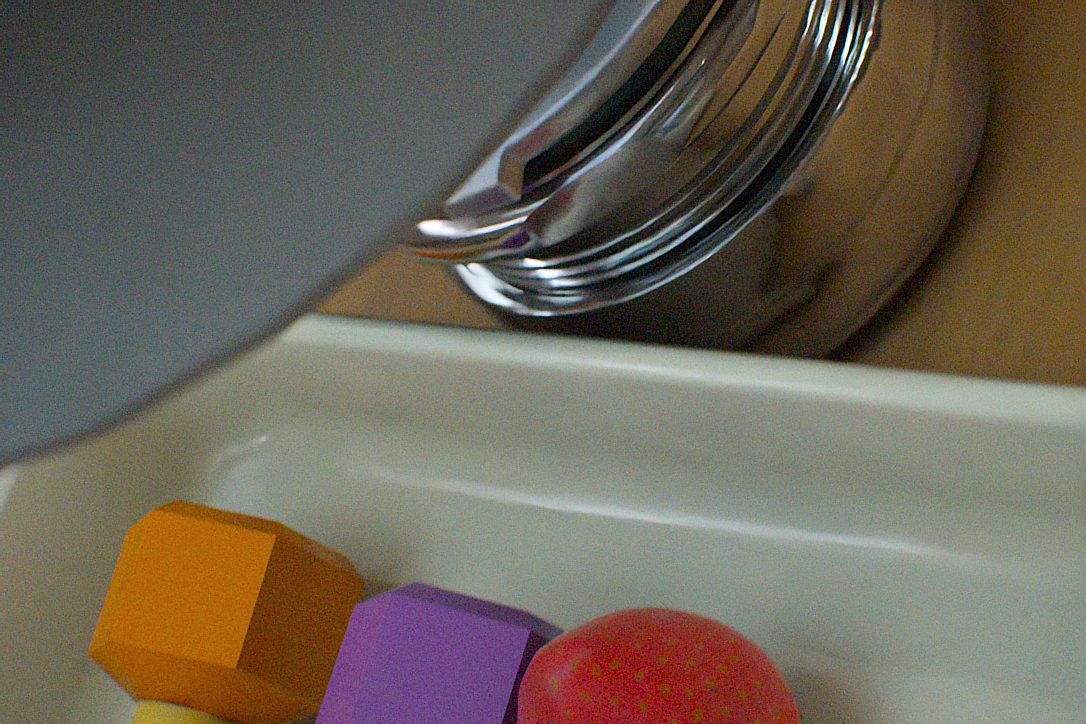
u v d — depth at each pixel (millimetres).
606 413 248
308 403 290
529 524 270
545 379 245
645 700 215
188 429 299
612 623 219
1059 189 253
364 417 285
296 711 268
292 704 267
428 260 245
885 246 251
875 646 235
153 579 264
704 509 254
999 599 229
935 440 217
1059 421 203
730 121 239
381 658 237
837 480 239
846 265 249
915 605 235
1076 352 243
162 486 301
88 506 295
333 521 289
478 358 249
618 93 232
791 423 228
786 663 241
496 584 269
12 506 287
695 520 255
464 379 256
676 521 256
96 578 296
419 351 255
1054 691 222
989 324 251
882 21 246
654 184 240
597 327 253
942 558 234
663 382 232
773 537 248
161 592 264
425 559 277
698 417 237
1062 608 225
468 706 234
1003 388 207
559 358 241
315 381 280
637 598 256
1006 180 258
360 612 248
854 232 248
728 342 253
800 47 242
